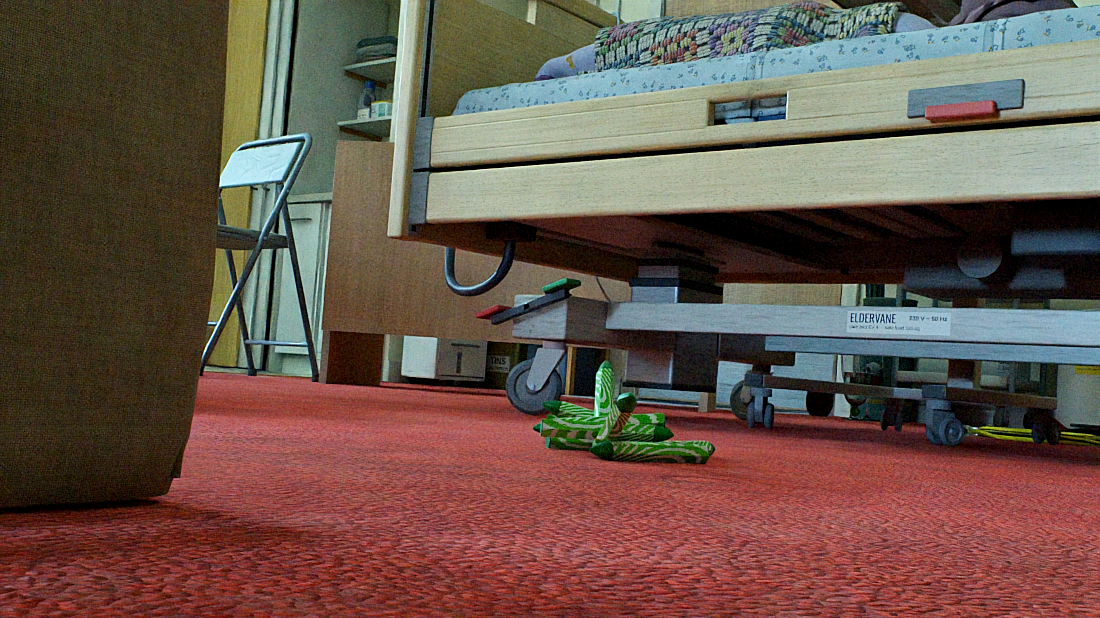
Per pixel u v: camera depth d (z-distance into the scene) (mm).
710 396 3416
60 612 278
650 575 394
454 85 2183
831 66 1649
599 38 2061
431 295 3432
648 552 448
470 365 4927
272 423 1154
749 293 4646
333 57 5833
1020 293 1892
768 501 697
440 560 394
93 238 443
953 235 2316
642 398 4980
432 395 2941
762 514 620
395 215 2080
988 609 375
